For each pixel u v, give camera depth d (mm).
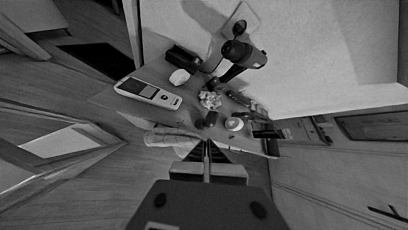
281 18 225
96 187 629
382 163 991
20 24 643
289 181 1442
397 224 800
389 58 246
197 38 309
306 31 235
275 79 385
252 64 240
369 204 927
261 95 496
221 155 91
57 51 805
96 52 961
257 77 396
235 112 417
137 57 449
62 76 759
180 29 296
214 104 341
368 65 270
